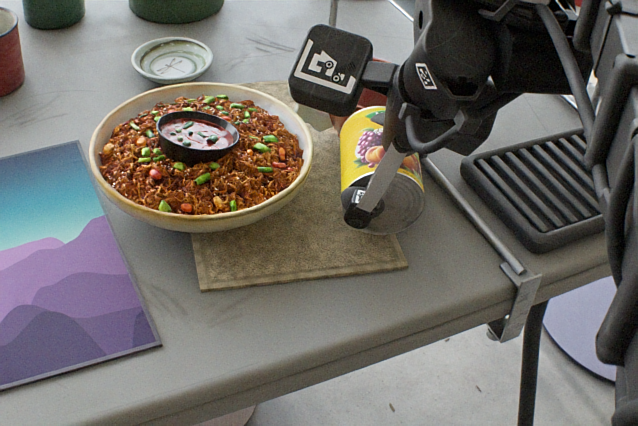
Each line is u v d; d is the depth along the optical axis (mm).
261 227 754
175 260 720
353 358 674
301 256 729
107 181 715
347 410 1485
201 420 634
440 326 706
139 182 704
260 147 734
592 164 308
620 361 237
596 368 1571
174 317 670
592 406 1517
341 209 780
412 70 476
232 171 717
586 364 1578
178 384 619
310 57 538
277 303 690
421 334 698
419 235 766
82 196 771
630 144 251
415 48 468
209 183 707
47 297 671
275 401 1490
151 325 657
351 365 678
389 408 1494
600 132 298
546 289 749
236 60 981
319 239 747
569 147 857
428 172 834
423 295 708
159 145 736
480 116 457
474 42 448
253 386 639
